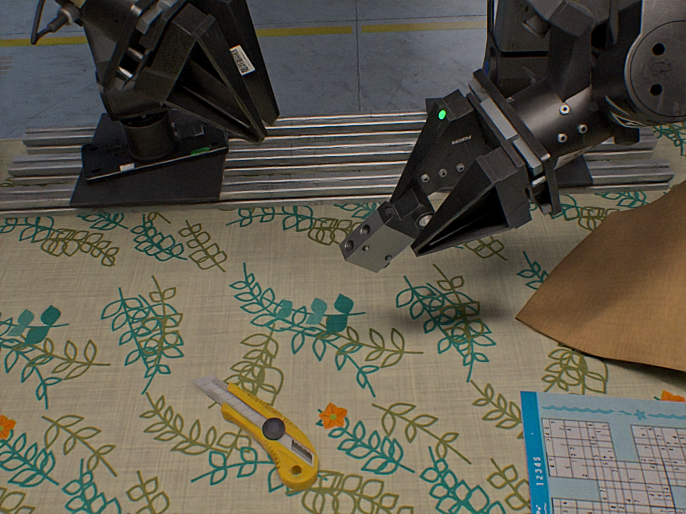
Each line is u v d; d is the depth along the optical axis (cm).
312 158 89.3
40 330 75.5
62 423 67.6
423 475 62.5
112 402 69.0
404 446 64.5
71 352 73.3
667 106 38.7
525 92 47.4
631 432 63.9
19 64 269.8
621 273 71.5
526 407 66.3
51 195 85.9
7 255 83.4
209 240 83.7
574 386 68.0
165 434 66.4
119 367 71.8
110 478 63.6
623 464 61.4
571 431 64.2
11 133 239.7
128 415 67.9
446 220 47.7
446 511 60.2
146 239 84.3
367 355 71.5
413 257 80.5
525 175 44.8
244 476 63.2
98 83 77.3
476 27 274.1
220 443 65.5
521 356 70.7
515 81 77.0
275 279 79.1
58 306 77.7
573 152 47.1
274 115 49.7
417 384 68.9
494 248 80.9
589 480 60.4
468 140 50.2
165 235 84.6
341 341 72.8
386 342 72.5
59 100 252.0
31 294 79.1
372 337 73.0
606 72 41.2
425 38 270.3
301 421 66.7
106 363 72.2
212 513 61.0
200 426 66.8
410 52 263.9
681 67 38.3
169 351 72.9
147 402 68.8
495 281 77.5
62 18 42.1
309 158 89.3
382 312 75.2
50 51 275.4
